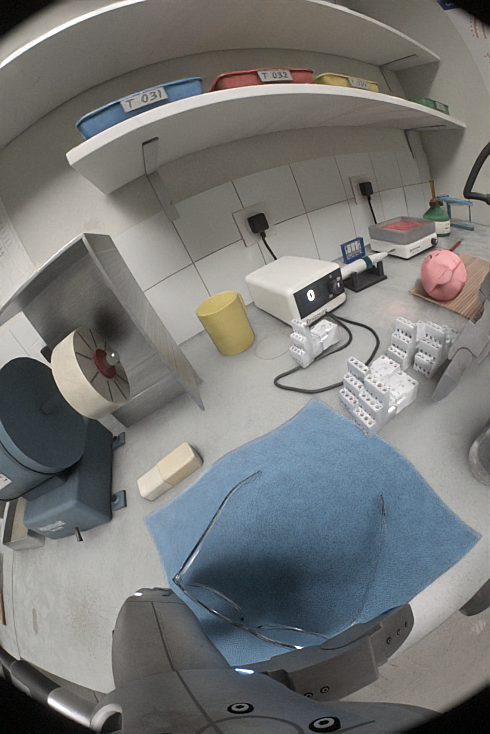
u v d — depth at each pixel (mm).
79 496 199
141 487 234
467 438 154
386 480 169
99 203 323
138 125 150
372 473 180
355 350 308
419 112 230
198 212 405
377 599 92
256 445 255
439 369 225
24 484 164
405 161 487
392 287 387
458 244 410
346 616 90
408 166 500
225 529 188
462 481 130
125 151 193
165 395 369
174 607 56
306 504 184
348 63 258
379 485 169
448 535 103
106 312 273
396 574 102
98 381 195
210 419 315
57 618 90
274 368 346
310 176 440
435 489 140
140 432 346
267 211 449
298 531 166
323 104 227
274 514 187
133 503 242
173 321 496
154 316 279
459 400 185
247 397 321
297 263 407
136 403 354
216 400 340
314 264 376
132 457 308
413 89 292
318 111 262
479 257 345
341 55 231
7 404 151
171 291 464
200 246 442
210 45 168
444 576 79
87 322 267
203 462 263
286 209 466
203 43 156
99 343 236
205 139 285
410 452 177
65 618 94
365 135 417
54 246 319
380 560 118
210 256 460
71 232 324
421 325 251
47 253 318
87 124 135
